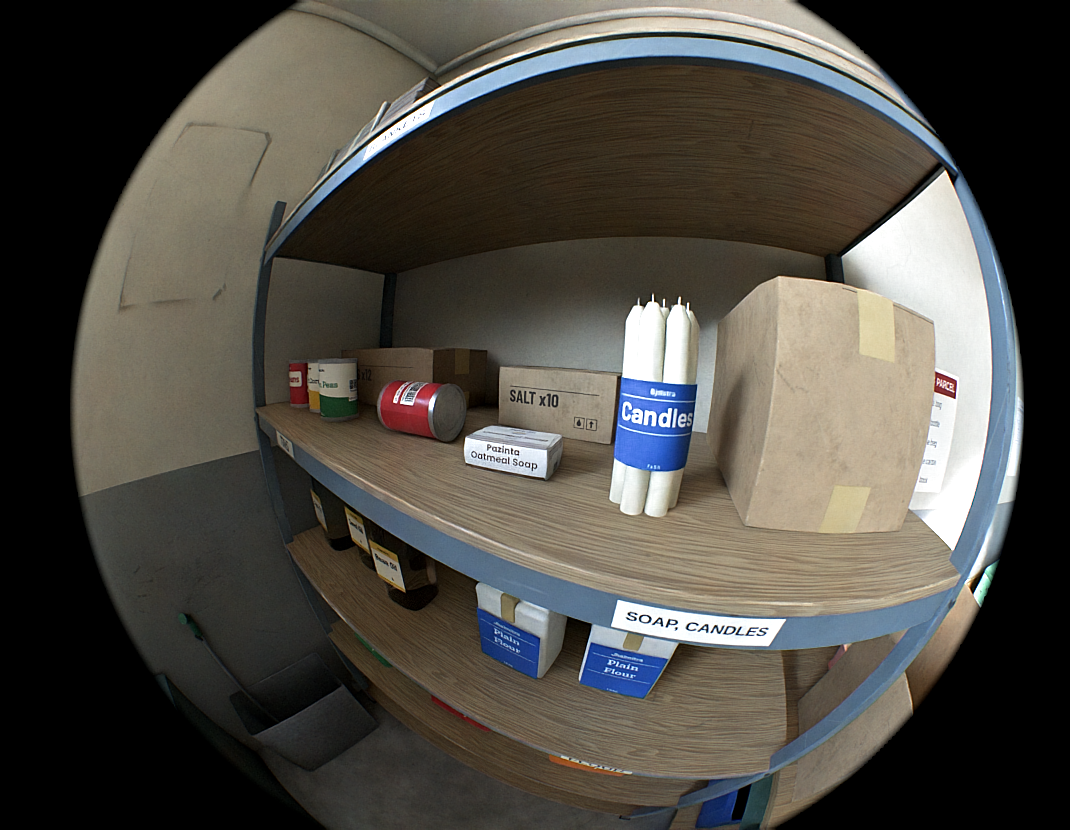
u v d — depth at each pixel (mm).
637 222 454
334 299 720
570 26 421
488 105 185
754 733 163
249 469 516
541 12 357
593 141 246
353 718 485
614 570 154
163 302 212
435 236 550
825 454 154
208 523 368
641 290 554
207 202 231
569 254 606
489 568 190
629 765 175
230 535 431
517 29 459
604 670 312
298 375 506
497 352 716
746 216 335
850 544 131
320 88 323
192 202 182
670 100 154
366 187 309
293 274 572
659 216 415
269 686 344
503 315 696
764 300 188
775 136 145
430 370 516
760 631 112
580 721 267
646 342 200
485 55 587
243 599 414
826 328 144
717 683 295
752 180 241
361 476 247
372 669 542
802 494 164
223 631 295
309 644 593
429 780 378
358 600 455
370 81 460
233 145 202
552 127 225
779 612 104
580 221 480
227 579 383
